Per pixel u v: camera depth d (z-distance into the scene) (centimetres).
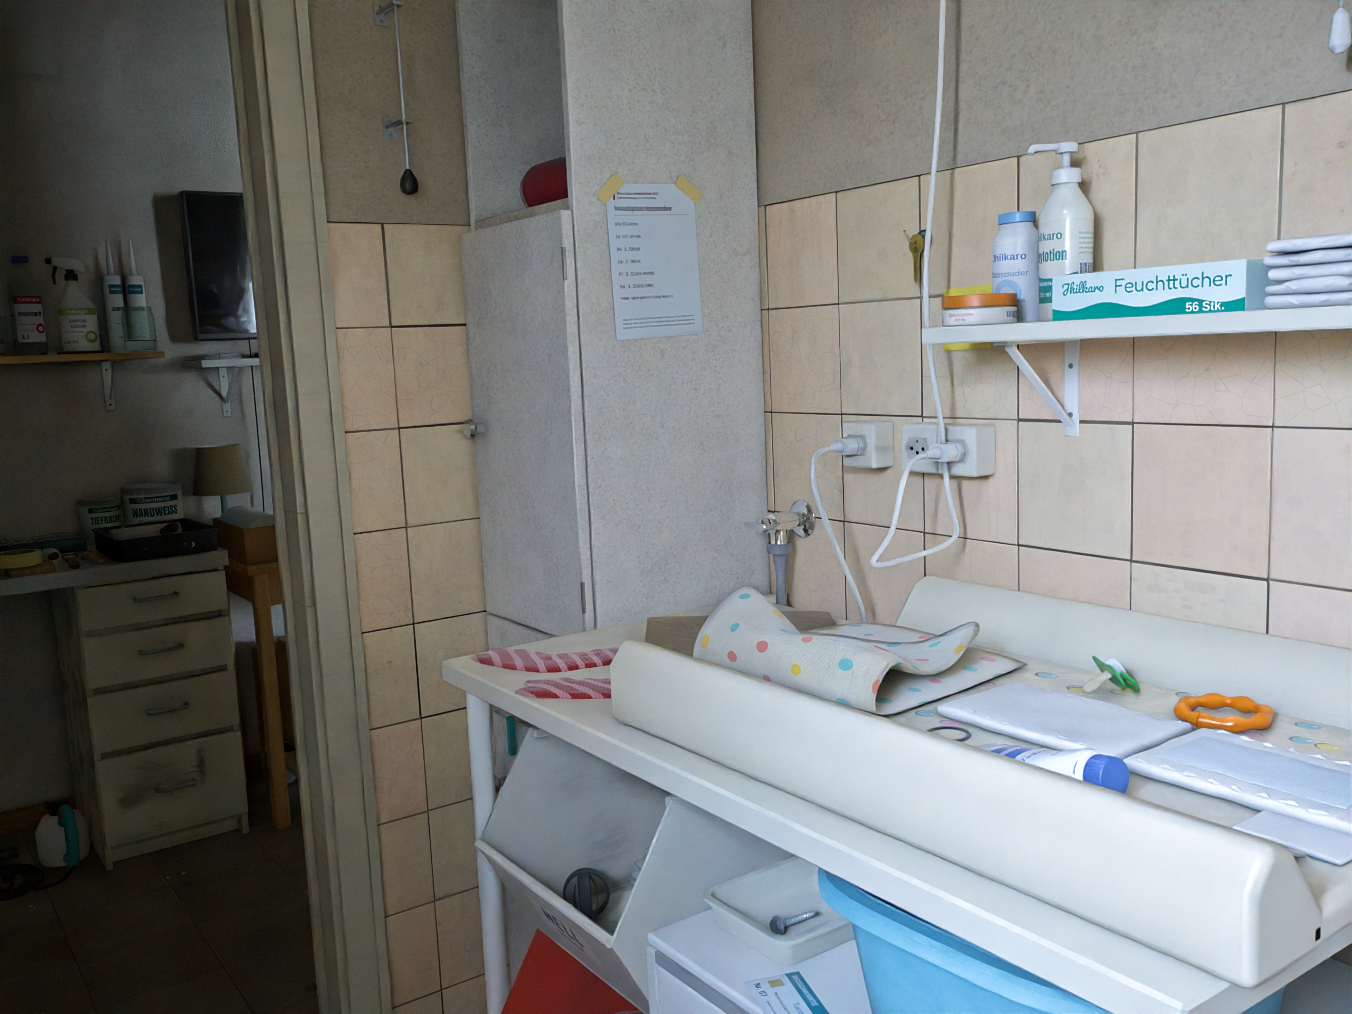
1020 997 82.3
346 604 176.2
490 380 178.8
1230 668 112.8
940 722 108.8
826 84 161.5
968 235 143.8
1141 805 74.6
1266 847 68.2
